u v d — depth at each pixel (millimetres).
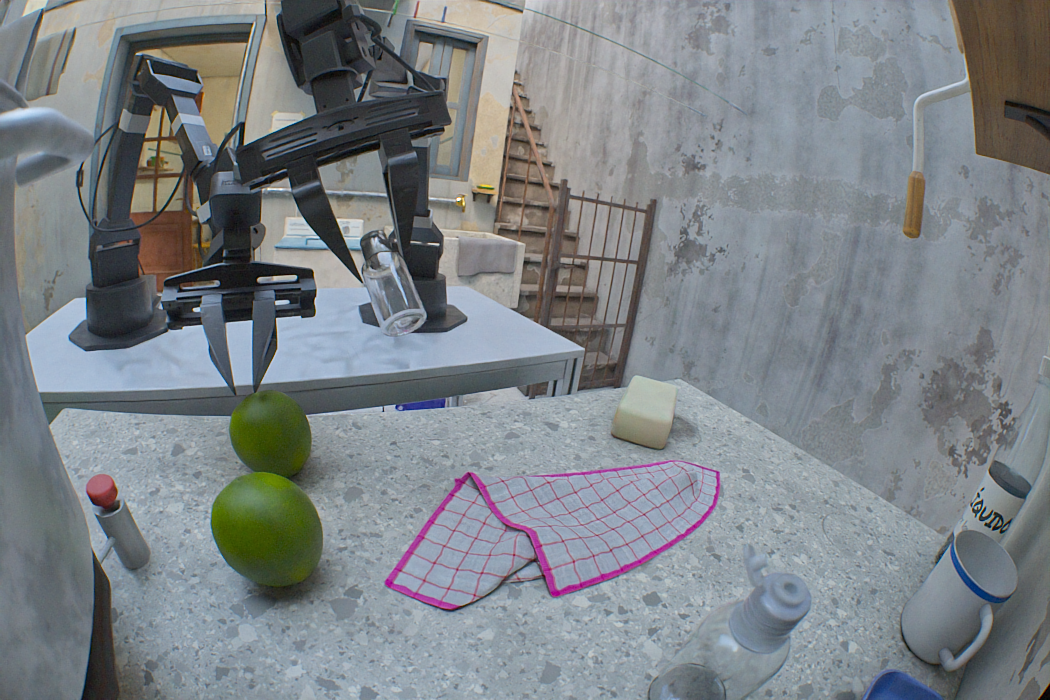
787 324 1534
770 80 1478
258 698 101
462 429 408
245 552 152
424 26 2152
